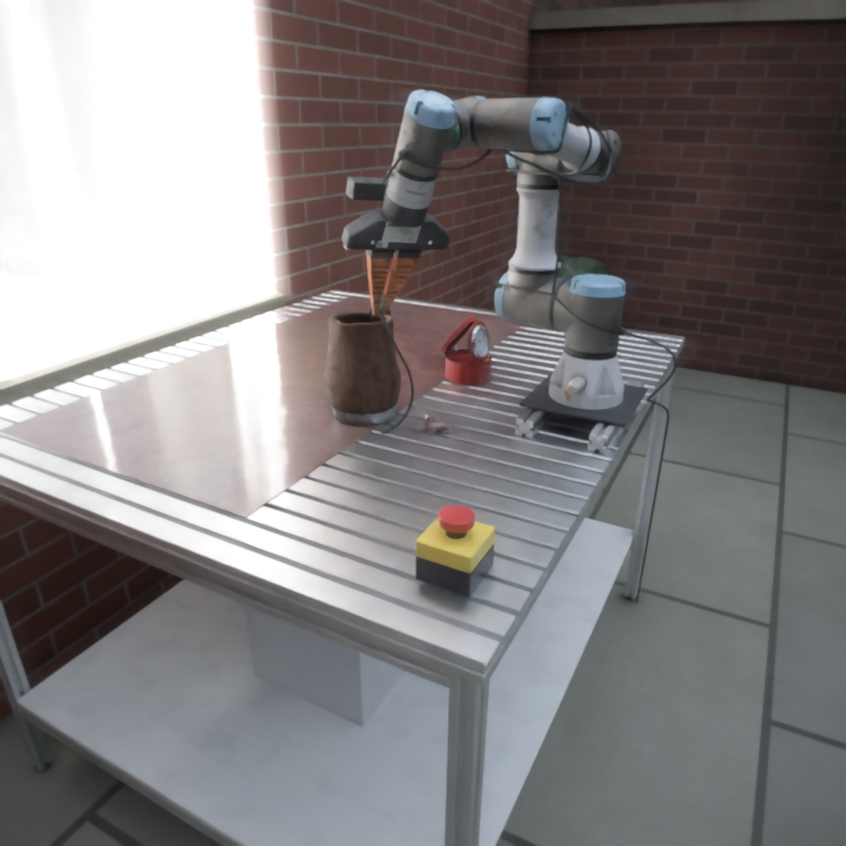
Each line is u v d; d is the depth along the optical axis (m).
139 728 1.250
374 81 2.349
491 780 1.157
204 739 1.230
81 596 1.660
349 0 2.135
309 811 1.101
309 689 1.299
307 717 1.280
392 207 0.918
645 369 1.412
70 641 1.655
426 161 0.864
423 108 0.817
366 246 0.951
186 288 1.899
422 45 2.585
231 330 1.659
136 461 1.015
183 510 0.890
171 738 1.230
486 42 3.075
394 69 2.446
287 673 1.315
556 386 1.155
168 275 1.832
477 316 1.784
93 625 1.711
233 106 1.823
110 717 1.272
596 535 1.857
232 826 1.074
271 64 1.886
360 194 0.957
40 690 1.329
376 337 1.081
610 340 1.095
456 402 1.239
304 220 2.159
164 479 0.964
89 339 1.567
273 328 1.672
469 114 0.879
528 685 1.358
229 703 1.309
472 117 0.877
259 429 1.123
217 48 1.801
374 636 0.695
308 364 1.425
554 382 1.166
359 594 0.734
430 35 2.623
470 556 0.709
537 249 1.116
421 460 1.026
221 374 1.366
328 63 2.107
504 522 0.868
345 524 0.862
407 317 1.771
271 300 2.017
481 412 1.197
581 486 0.955
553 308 1.113
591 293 1.062
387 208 0.927
